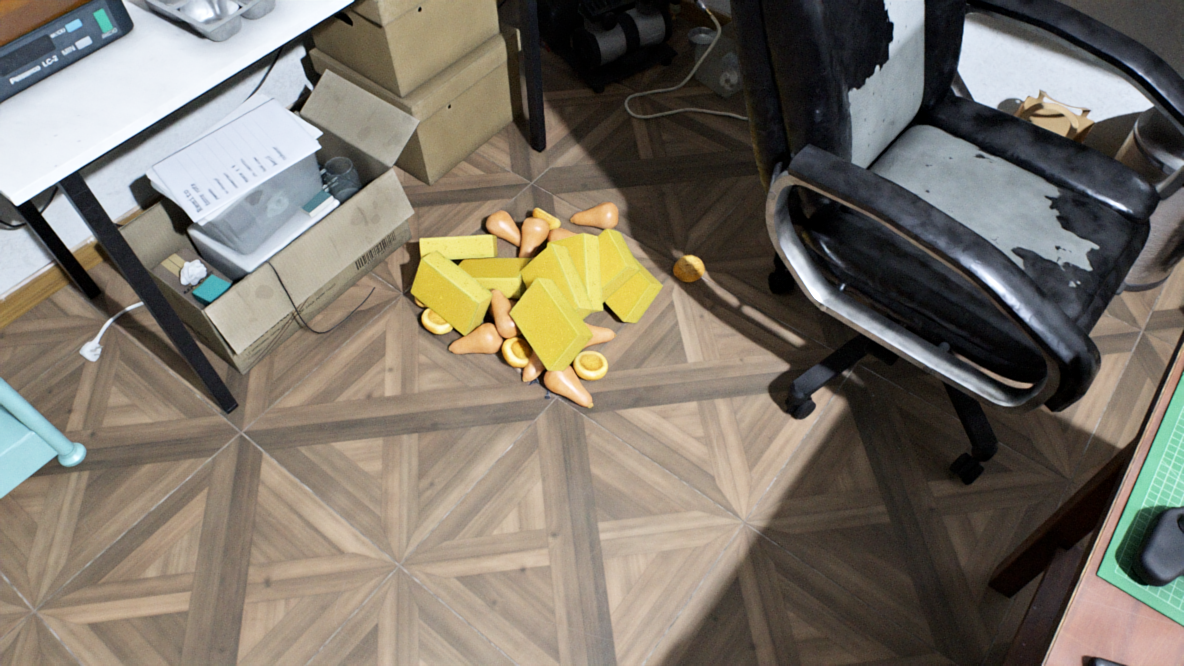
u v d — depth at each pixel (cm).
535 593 154.4
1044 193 149.7
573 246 183.3
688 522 162.4
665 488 166.7
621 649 148.3
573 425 175.5
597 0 224.5
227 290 177.9
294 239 185.7
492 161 224.3
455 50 204.1
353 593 154.7
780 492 166.0
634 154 225.3
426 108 200.5
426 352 187.0
